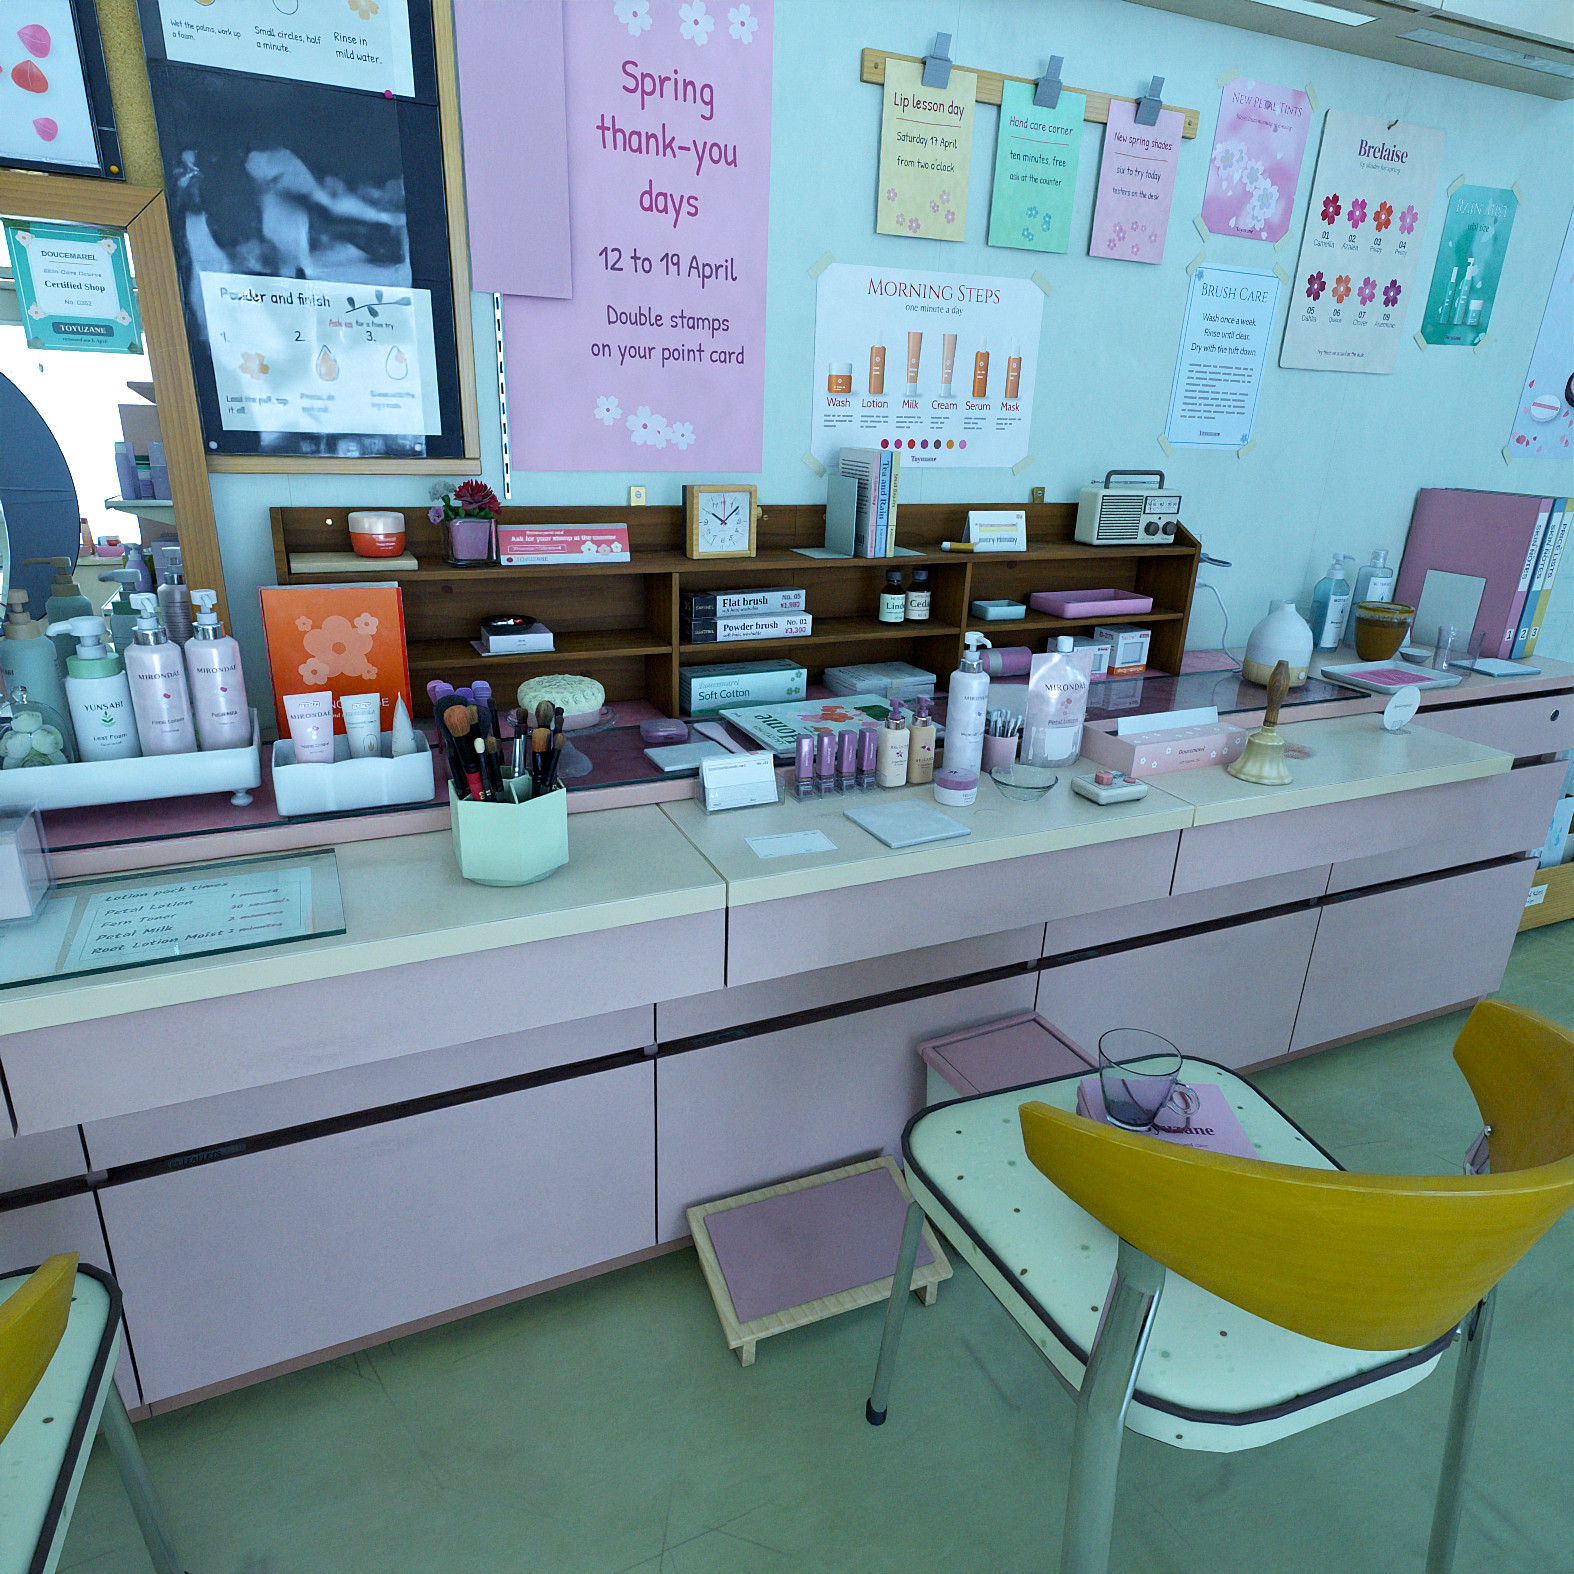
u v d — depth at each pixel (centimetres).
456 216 126.9
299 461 128.3
